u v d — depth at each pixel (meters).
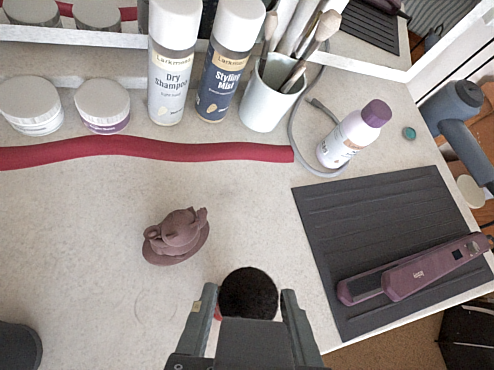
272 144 0.447
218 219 0.373
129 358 0.288
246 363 0.113
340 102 0.530
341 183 0.452
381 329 0.378
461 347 1.150
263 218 0.392
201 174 0.392
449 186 0.525
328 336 0.354
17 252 0.296
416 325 1.239
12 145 0.336
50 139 0.352
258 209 0.395
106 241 0.325
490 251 0.490
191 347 0.167
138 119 0.397
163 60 0.301
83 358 0.278
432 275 0.348
